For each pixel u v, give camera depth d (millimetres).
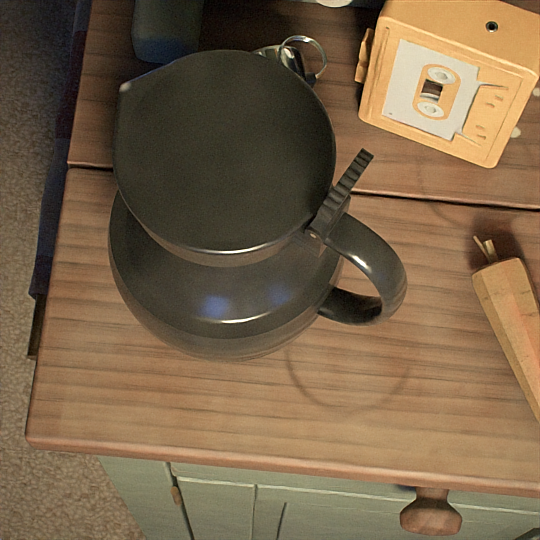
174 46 765
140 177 549
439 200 771
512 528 1069
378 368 732
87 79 788
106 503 1575
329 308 645
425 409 725
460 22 662
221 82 564
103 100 784
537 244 759
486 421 724
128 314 740
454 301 747
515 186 771
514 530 1079
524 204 768
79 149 773
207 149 552
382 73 716
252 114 558
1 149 1726
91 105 782
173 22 763
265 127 556
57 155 910
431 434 721
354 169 501
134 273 638
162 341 663
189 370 730
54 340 734
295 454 715
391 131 778
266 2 808
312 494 944
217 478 924
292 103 562
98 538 1562
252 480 918
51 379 726
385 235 759
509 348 718
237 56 569
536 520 958
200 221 543
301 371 731
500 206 771
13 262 1674
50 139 1732
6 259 1675
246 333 630
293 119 559
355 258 552
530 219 764
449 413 725
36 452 1594
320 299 642
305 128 558
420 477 715
